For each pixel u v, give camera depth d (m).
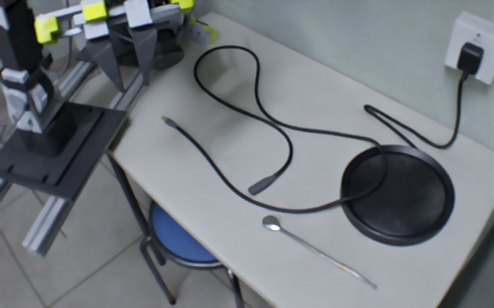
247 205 0.633
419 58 0.720
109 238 1.398
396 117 0.764
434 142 0.710
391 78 0.789
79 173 0.642
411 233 0.560
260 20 0.983
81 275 1.276
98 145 0.689
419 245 0.558
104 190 1.566
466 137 0.713
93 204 1.513
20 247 1.345
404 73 0.760
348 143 0.722
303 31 0.899
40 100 0.590
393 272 0.530
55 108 0.655
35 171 0.632
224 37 0.993
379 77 0.809
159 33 0.667
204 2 1.112
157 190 0.659
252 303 1.208
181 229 0.934
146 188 0.666
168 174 0.684
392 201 0.605
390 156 0.673
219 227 0.603
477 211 0.591
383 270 0.534
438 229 0.553
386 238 0.553
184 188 0.661
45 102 0.605
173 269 1.306
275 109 0.797
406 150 0.677
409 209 0.591
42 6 1.944
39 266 1.290
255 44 0.966
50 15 0.395
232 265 0.554
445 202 0.595
